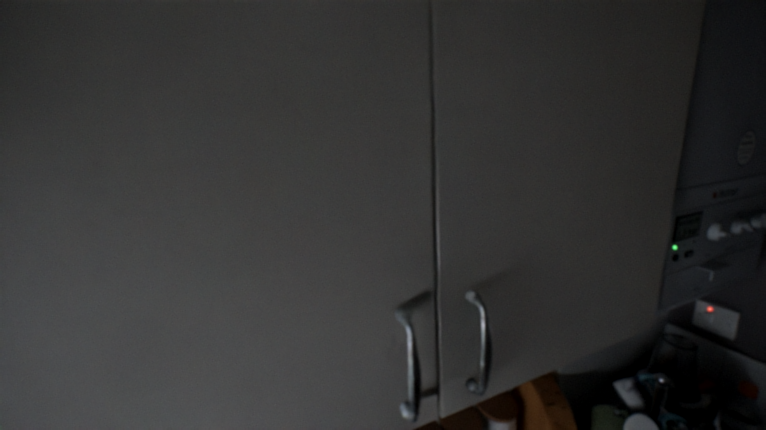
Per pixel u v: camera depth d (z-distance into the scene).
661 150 0.466
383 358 0.352
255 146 0.259
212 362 0.282
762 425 0.775
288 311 0.299
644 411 0.698
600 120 0.405
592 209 0.434
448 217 0.346
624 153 0.436
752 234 0.675
